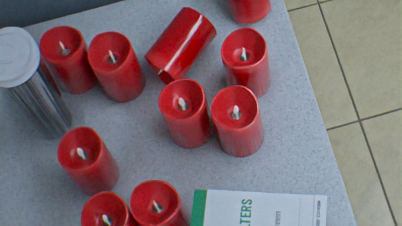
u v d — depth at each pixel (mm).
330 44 2537
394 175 2333
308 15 2586
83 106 1448
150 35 1519
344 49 2528
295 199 1214
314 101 1456
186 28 1434
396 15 2587
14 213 1350
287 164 1399
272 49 1505
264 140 1420
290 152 1409
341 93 2457
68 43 1405
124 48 1387
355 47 2532
